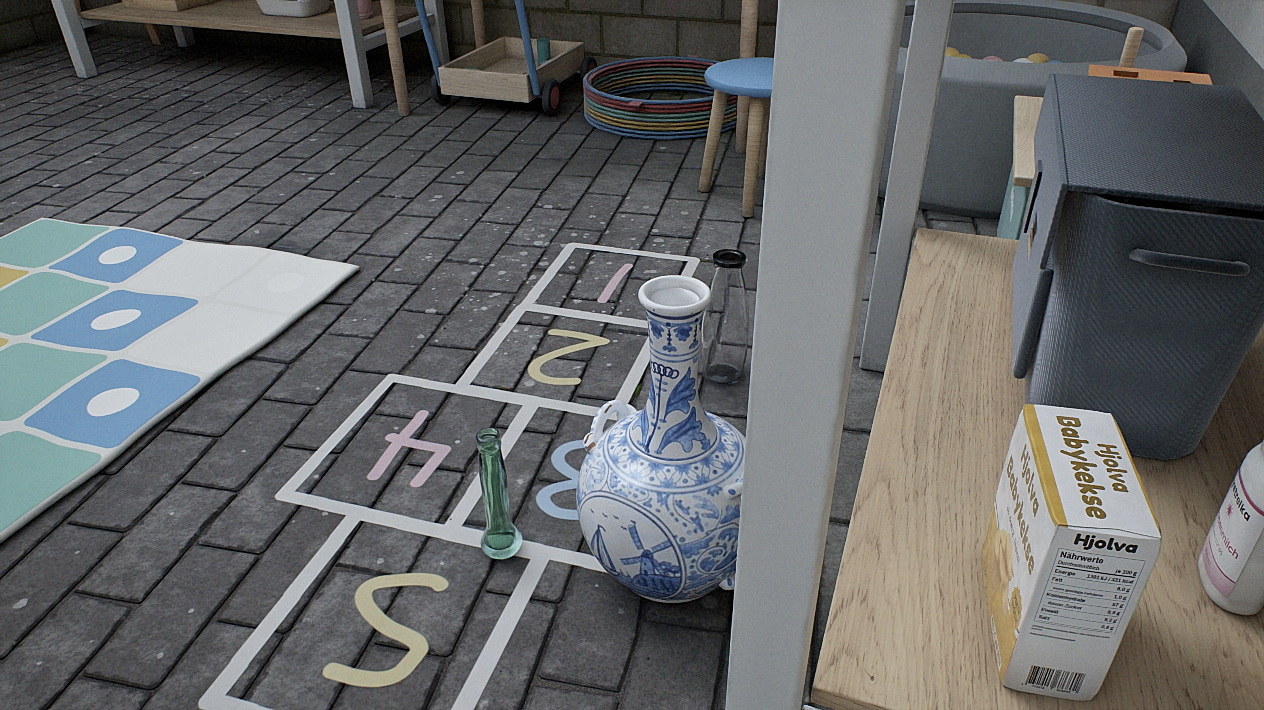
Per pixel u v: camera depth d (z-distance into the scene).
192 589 1.009
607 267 1.684
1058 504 0.527
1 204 1.997
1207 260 0.642
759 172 2.056
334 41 3.112
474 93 2.471
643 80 2.646
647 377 1.364
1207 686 0.592
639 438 0.908
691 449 0.893
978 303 1.037
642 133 2.298
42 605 0.993
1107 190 0.690
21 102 2.683
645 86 2.660
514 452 1.212
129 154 2.272
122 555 1.057
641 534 0.881
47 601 0.997
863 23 0.328
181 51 3.206
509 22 2.839
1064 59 2.223
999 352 0.946
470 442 1.232
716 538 0.884
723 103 1.872
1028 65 1.696
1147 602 0.653
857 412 1.278
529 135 2.348
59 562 1.049
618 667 0.911
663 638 0.941
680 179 2.064
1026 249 0.932
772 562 0.487
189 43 3.257
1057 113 0.850
